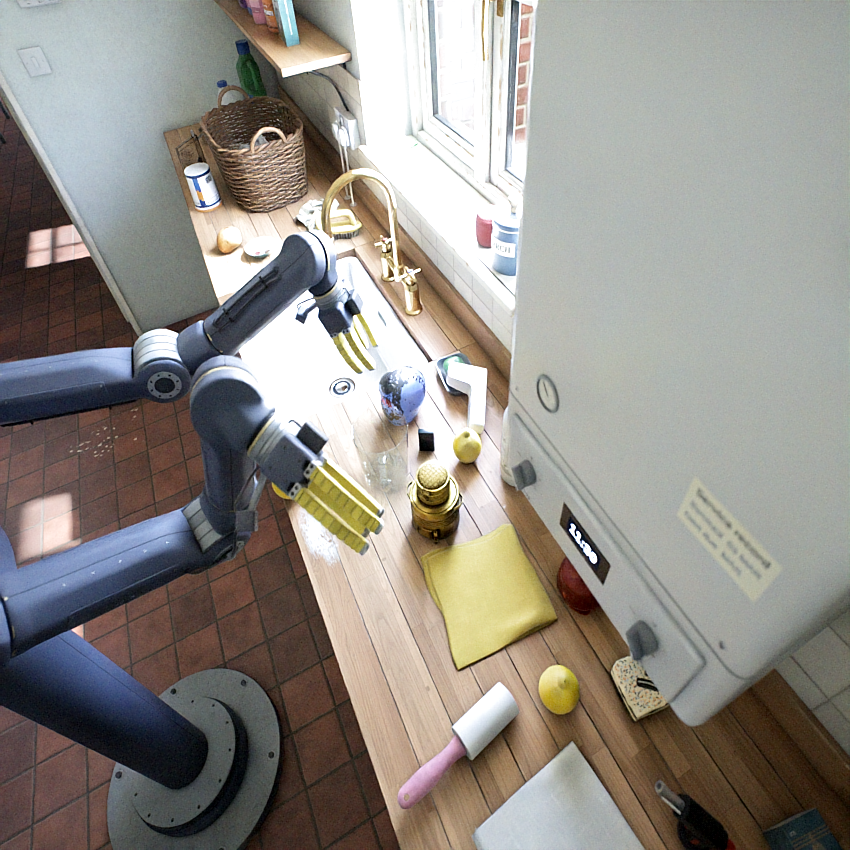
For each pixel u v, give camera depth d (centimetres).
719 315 34.1
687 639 49.4
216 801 148.1
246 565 207.4
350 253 174.0
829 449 30.1
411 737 82.8
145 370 93.1
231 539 87.5
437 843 74.1
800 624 37.3
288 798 157.6
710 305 34.5
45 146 232.6
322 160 217.6
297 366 175.5
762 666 43.3
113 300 328.3
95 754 168.5
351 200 194.1
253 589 200.9
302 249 92.4
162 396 97.4
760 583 38.6
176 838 149.2
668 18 30.3
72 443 254.3
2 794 163.4
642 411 44.8
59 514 228.5
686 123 31.6
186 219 278.3
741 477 37.0
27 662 91.7
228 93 214.0
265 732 165.0
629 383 45.2
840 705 69.7
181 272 293.8
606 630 91.2
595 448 53.8
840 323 27.2
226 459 69.4
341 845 149.6
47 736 172.8
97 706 108.9
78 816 158.3
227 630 191.4
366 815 153.7
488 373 132.6
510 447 72.5
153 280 289.1
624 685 81.6
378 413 126.6
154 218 270.7
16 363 89.0
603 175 39.5
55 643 97.3
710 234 32.7
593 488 56.9
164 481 236.1
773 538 36.1
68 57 218.9
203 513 87.1
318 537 106.5
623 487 51.4
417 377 118.4
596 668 87.4
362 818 153.3
